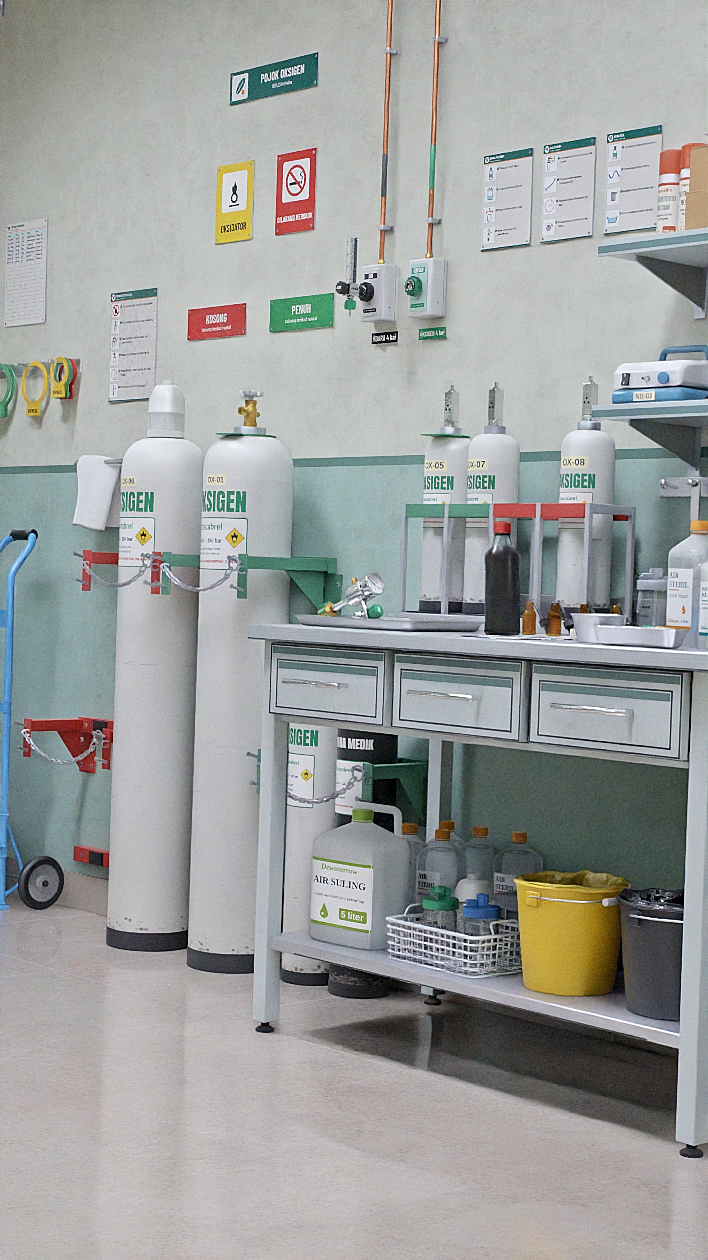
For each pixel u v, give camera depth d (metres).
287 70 5.115
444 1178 3.295
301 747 4.785
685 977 3.469
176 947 5.175
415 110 4.784
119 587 5.110
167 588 4.998
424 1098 3.794
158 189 5.509
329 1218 3.072
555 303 4.459
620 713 3.497
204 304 5.360
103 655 5.679
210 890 4.910
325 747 4.774
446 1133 3.561
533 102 4.511
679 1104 3.477
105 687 5.671
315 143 5.042
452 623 4.137
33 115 5.949
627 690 3.542
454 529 4.494
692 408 3.863
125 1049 4.100
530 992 3.800
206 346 5.353
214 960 4.905
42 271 5.904
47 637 5.881
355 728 4.100
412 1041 4.255
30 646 5.944
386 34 4.858
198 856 4.936
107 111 5.682
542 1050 4.215
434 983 3.924
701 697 3.448
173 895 5.164
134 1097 3.732
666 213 4.099
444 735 3.916
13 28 6.028
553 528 4.458
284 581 4.937
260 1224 3.033
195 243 5.389
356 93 4.934
